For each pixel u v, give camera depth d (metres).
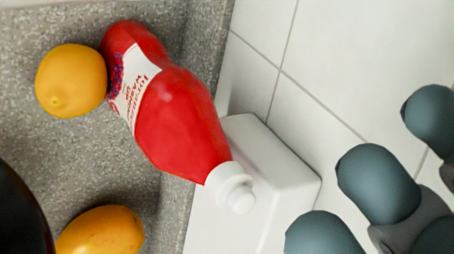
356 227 0.402
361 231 0.398
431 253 0.186
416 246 0.190
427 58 0.328
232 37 0.502
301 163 0.437
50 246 0.424
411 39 0.336
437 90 0.196
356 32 0.375
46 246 0.421
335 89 0.401
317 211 0.194
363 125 0.383
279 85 0.455
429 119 0.194
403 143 0.355
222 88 0.528
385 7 0.350
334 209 0.420
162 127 0.423
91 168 0.590
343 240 0.185
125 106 0.475
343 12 0.382
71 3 0.473
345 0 0.379
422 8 0.325
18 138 0.521
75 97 0.449
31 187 0.561
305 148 0.439
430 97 0.195
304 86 0.430
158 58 0.465
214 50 0.513
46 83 0.445
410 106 0.201
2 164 0.452
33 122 0.521
